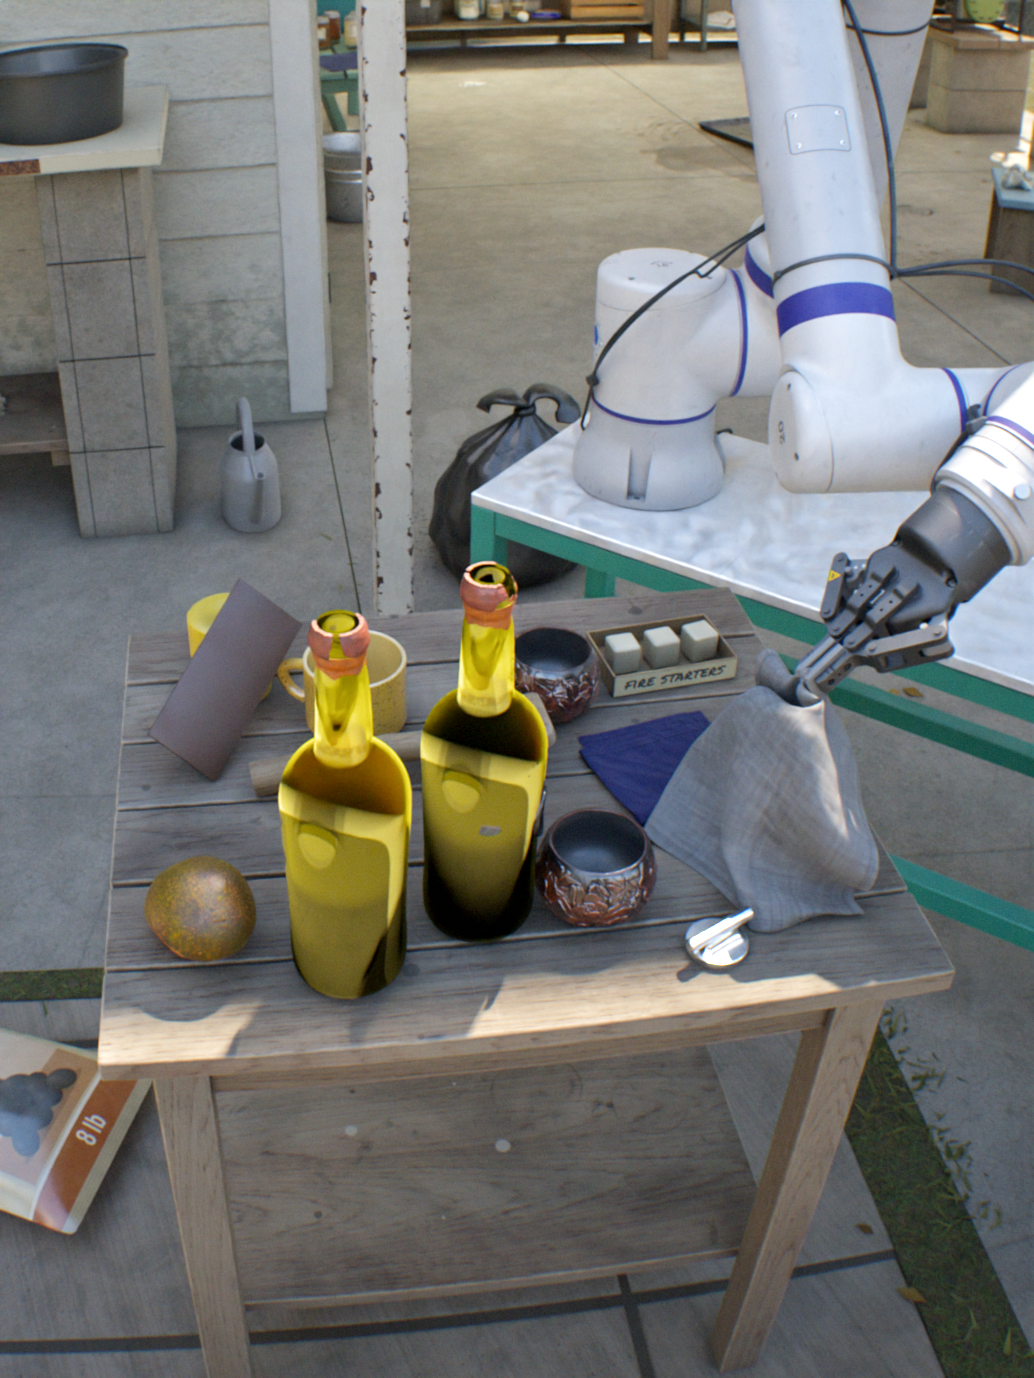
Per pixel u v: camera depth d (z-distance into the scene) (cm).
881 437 101.3
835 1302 124.2
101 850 194.7
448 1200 122.0
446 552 252.6
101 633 245.3
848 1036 94.4
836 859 89.9
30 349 310.0
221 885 90.9
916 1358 117.2
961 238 420.9
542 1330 125.6
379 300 195.2
